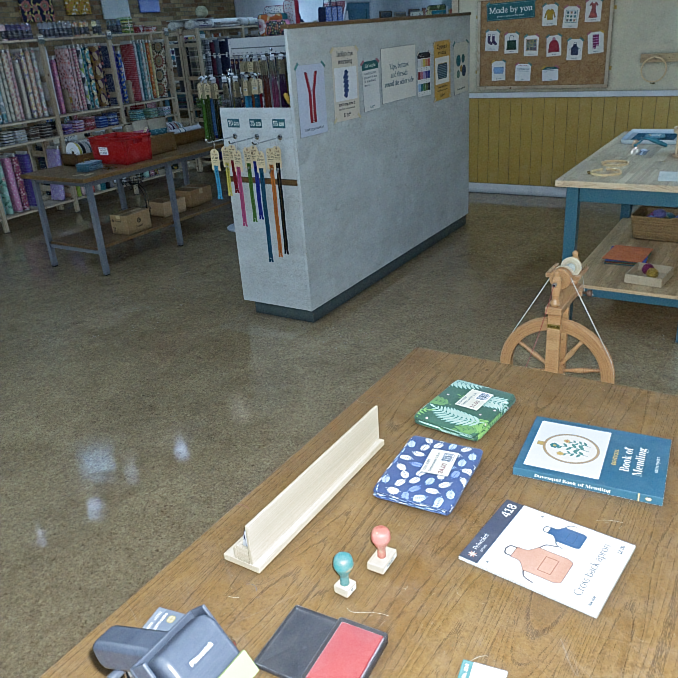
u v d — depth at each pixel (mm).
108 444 3273
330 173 4312
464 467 1254
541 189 7041
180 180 9121
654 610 961
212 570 1089
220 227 6785
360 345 4090
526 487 1227
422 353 1744
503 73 6812
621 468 1232
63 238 5911
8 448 3300
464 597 1005
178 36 8890
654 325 4073
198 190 6699
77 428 3428
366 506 1208
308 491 1181
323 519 1184
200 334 4399
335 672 886
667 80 6124
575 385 1546
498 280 4930
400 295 4789
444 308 4523
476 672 888
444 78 5445
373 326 4333
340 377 3737
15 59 7102
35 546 2642
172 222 6201
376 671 900
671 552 1060
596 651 906
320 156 4192
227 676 631
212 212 7375
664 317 4167
